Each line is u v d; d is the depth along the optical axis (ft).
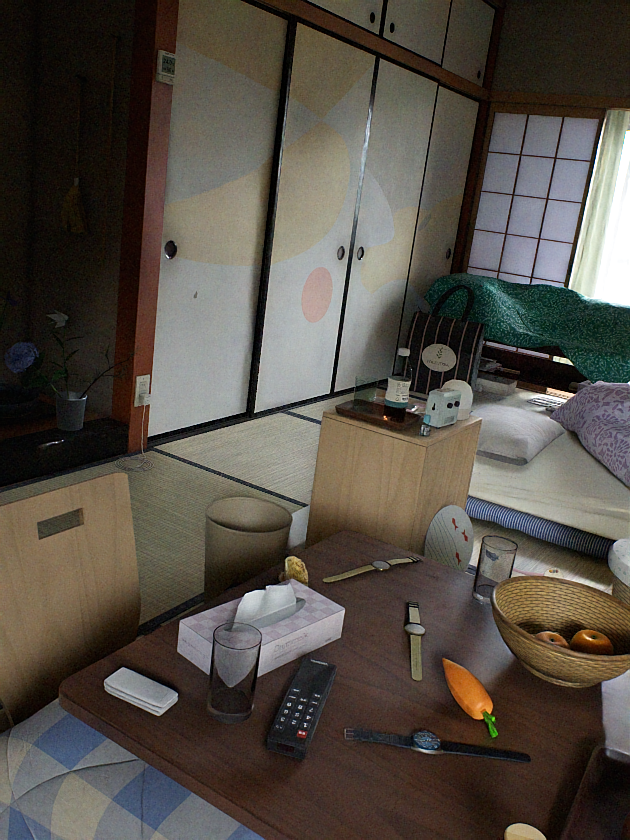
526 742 3.451
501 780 3.200
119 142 9.506
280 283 12.266
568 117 16.105
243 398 12.409
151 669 3.609
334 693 3.612
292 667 3.765
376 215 14.189
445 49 14.982
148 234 9.635
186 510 8.813
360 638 4.089
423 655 4.011
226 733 3.259
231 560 6.314
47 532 7.872
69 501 5.183
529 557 8.776
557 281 16.709
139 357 10.041
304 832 2.811
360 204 13.640
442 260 17.270
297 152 11.782
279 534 6.356
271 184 11.627
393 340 16.024
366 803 2.984
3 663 4.825
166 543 7.973
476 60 16.185
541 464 11.192
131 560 5.672
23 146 10.217
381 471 7.391
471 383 15.492
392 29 13.126
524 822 2.994
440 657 4.013
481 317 15.601
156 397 10.730
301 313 12.969
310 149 12.033
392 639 4.119
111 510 5.491
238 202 11.121
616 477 11.053
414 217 15.428
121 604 5.612
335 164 12.696
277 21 10.841
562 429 12.525
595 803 3.108
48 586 5.076
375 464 7.414
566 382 16.366
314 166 12.231
